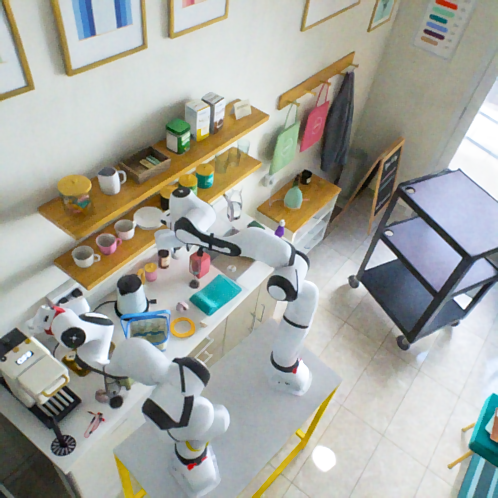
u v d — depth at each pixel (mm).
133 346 1343
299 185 3503
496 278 3126
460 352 3487
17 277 1747
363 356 3336
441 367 3375
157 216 2060
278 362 2023
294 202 3238
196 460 1730
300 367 2094
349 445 2898
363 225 4267
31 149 1499
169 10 1652
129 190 1767
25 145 1474
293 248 1656
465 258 2648
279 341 1829
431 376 3313
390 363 3332
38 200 1632
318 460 2810
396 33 3579
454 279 2760
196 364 1339
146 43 1632
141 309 2196
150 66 1729
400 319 3357
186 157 1951
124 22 1520
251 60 2249
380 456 2883
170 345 2150
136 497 2420
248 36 2129
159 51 1727
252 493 2637
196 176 2228
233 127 2148
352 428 2972
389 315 3402
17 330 1803
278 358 2004
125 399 1956
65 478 1974
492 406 2723
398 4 3436
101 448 1963
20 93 1352
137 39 1598
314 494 2683
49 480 2314
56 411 1834
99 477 2124
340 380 2187
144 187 1791
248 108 2224
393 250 3155
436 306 2953
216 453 1890
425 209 2841
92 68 1504
